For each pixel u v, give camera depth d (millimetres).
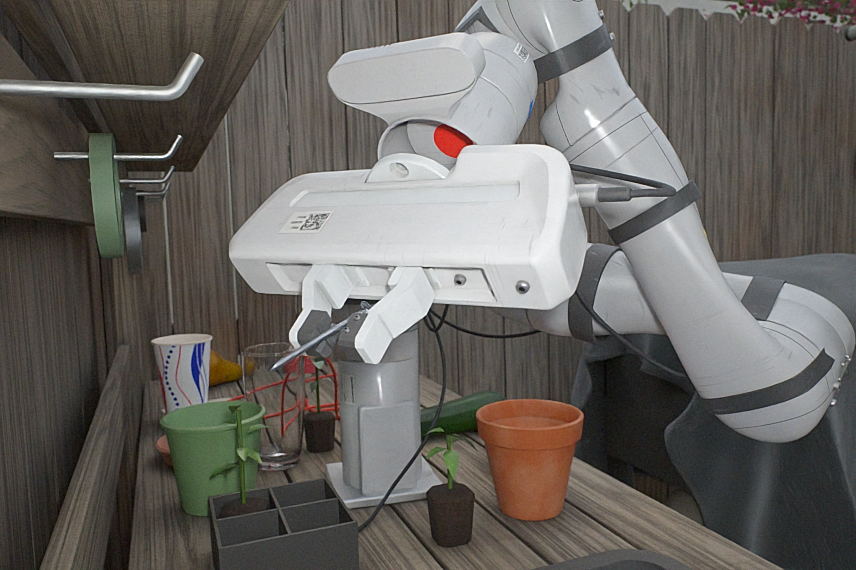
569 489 746
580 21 453
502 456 663
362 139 1695
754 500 1335
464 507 618
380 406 724
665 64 2025
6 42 343
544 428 640
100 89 267
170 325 1556
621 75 475
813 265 1628
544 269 290
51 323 807
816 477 1332
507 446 650
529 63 425
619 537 638
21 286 658
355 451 736
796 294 497
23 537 598
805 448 1353
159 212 1530
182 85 278
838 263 1668
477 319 1851
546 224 294
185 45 442
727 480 1350
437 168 353
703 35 2069
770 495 1388
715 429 1388
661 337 1496
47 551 444
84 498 532
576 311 575
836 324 484
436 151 424
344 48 1662
